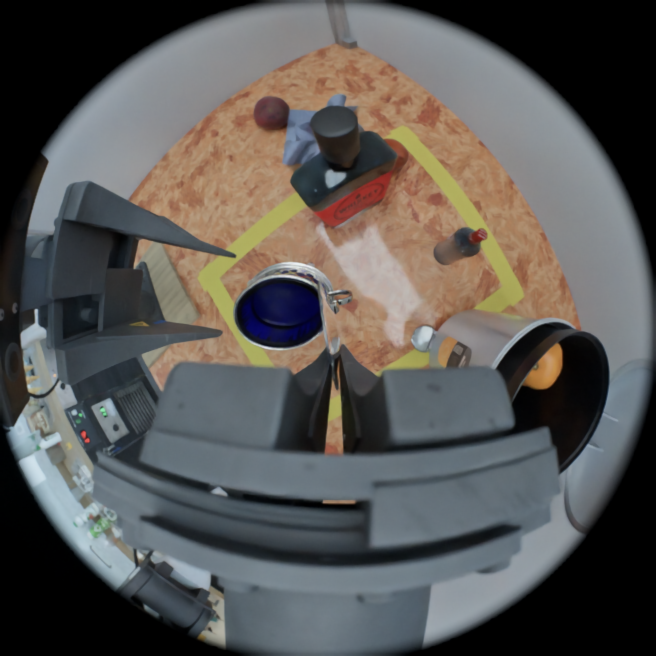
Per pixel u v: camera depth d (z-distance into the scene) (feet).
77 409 2.682
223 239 1.430
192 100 1.077
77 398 2.791
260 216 1.372
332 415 1.471
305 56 1.106
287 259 1.383
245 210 1.381
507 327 0.663
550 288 1.118
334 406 1.461
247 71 1.068
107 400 3.436
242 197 1.372
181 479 3.969
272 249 1.389
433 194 1.188
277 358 1.477
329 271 1.354
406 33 0.604
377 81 1.086
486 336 0.732
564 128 0.404
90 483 2.524
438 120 1.082
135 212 0.328
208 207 1.418
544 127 0.518
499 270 1.181
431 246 1.239
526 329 0.550
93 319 0.374
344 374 0.314
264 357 1.490
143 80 0.623
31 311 0.353
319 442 0.256
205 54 0.715
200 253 1.471
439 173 1.157
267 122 1.129
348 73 1.102
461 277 1.233
